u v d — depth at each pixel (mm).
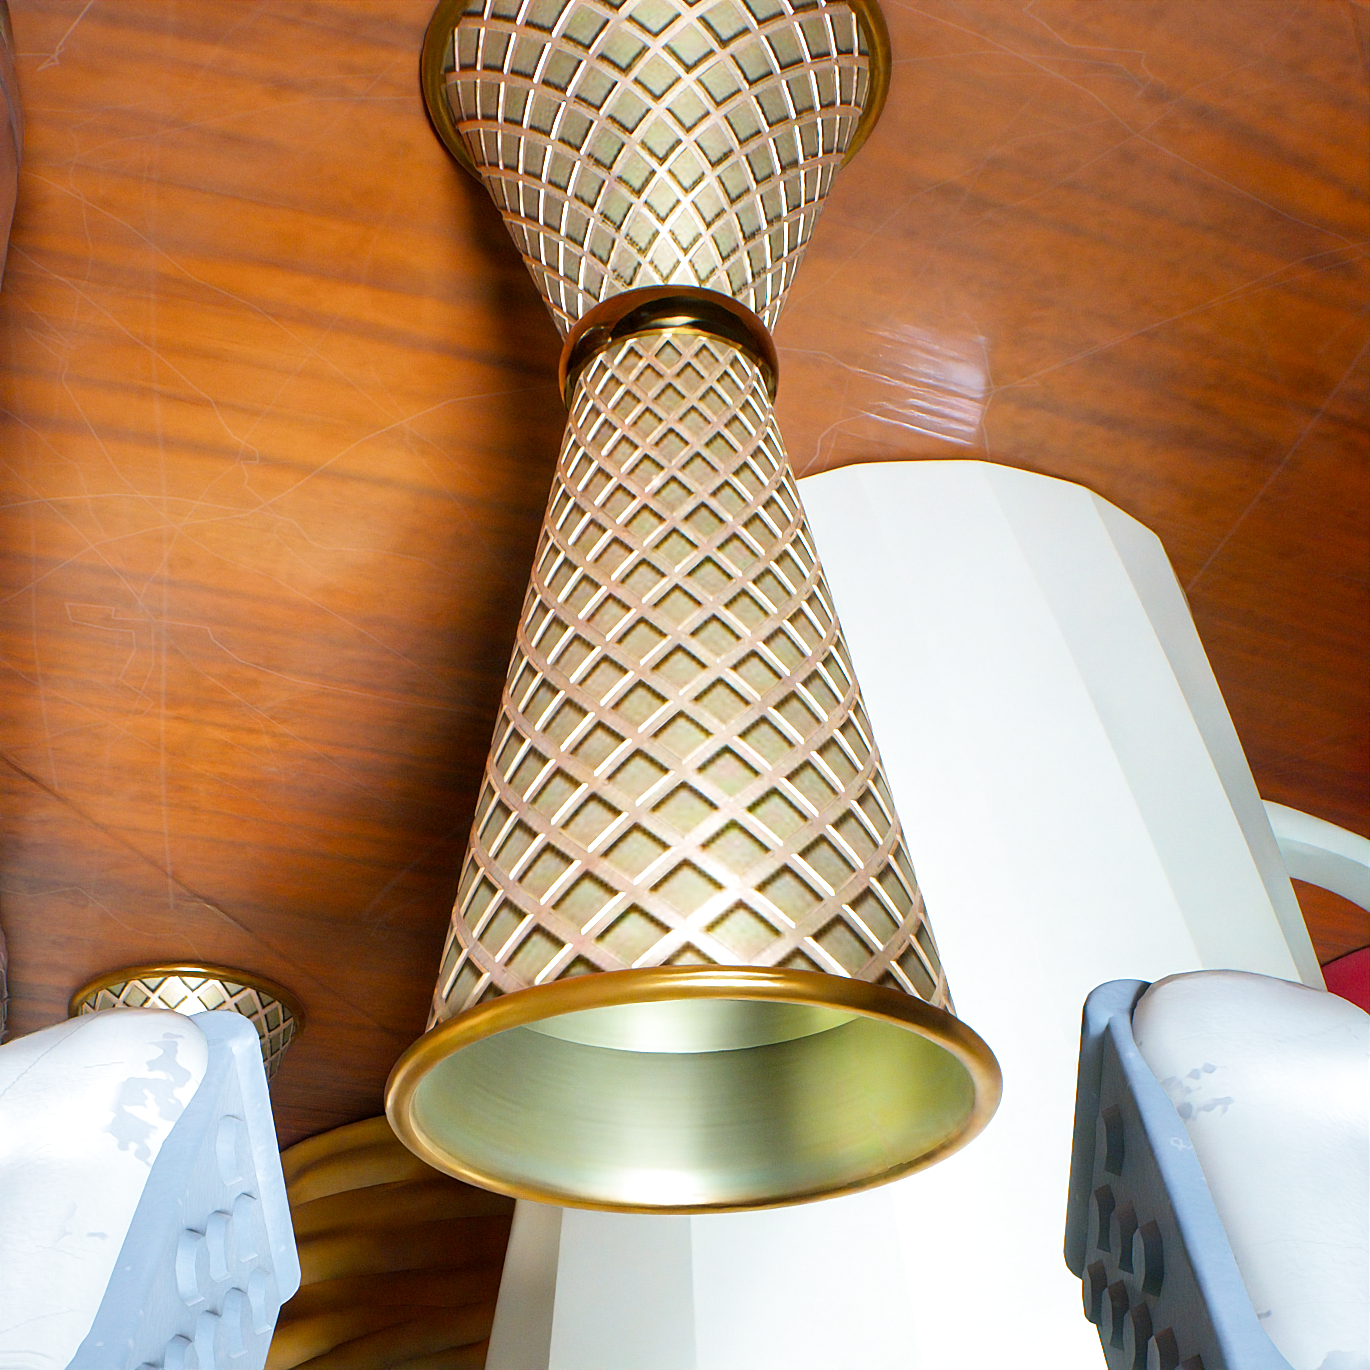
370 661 294
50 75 189
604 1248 228
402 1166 442
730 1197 179
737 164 174
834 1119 176
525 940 147
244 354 232
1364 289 219
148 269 217
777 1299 209
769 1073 179
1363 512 259
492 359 234
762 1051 179
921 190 208
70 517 259
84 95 192
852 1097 175
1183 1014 90
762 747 151
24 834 338
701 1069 180
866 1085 173
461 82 185
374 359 233
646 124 172
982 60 190
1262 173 203
